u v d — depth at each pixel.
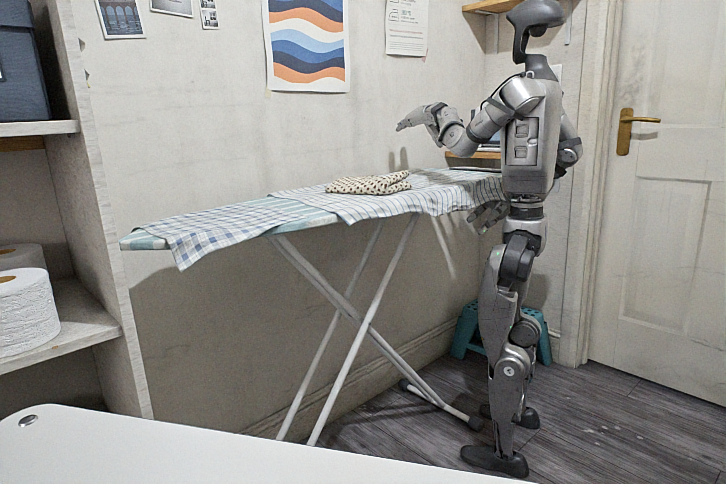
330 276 1.534
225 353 1.315
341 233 1.534
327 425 1.622
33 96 0.651
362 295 1.654
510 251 1.189
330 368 1.609
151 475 0.265
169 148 1.112
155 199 1.111
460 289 2.076
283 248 1.126
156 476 0.264
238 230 0.876
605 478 1.340
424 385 1.540
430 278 1.910
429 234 1.854
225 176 1.222
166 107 1.091
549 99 1.098
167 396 1.220
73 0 0.934
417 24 1.592
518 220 1.242
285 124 1.317
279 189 1.341
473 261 2.108
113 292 0.744
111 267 0.717
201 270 1.222
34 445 0.294
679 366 1.679
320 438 1.559
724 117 1.429
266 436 1.446
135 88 1.039
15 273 0.722
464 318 1.961
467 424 1.593
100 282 0.808
